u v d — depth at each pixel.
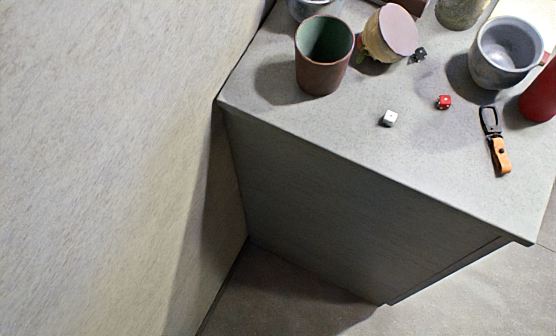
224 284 1.434
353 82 0.714
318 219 1.003
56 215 0.457
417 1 0.713
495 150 0.663
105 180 0.515
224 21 0.624
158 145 0.600
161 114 0.571
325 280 1.502
